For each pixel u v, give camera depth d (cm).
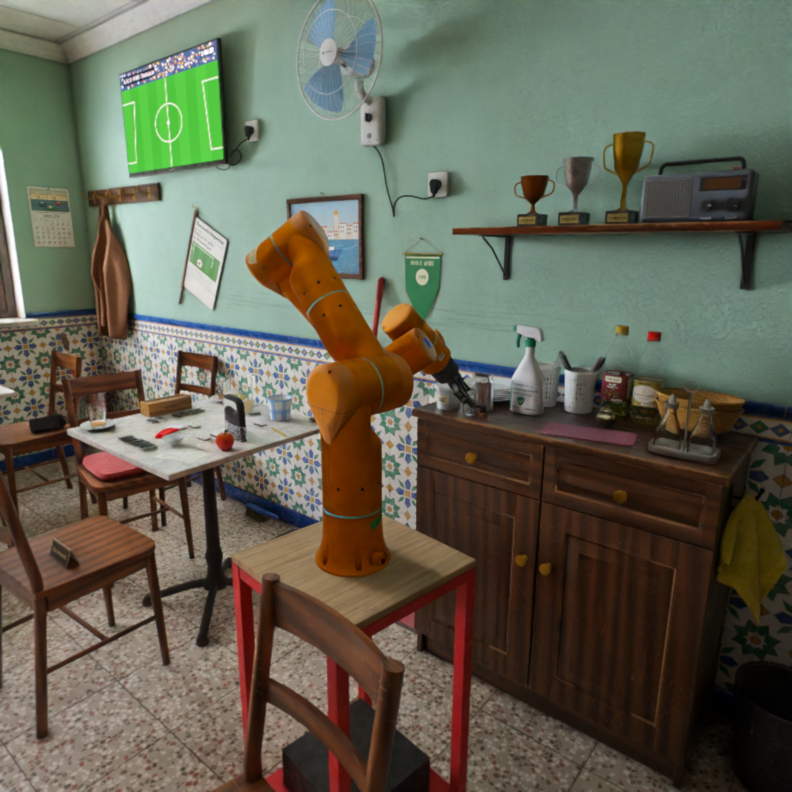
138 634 216.4
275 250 129.3
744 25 147.4
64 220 376.8
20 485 351.9
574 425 167.6
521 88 186.5
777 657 168.8
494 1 187.0
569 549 161.4
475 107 197.7
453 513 184.4
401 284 231.1
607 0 166.2
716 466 137.0
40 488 347.7
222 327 310.6
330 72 207.2
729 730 174.6
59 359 327.9
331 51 199.7
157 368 364.3
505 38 186.9
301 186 256.4
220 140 274.8
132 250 357.8
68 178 375.4
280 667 199.8
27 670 197.6
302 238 127.5
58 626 220.7
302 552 125.8
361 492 114.5
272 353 289.9
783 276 151.6
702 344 166.6
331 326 119.3
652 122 164.5
